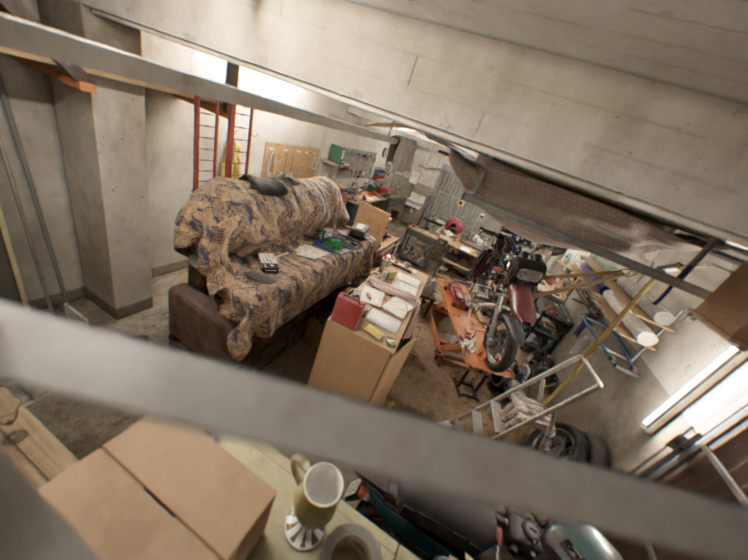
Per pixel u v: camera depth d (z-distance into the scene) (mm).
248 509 431
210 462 467
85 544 132
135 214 2625
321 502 543
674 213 1015
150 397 103
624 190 1034
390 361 2277
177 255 3804
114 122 2192
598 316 3989
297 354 3313
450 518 1386
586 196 1980
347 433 115
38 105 2161
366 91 1285
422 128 1254
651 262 3429
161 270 3699
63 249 2699
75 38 356
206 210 1960
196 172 2654
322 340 2425
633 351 3016
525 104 1072
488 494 112
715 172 928
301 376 3068
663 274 1807
